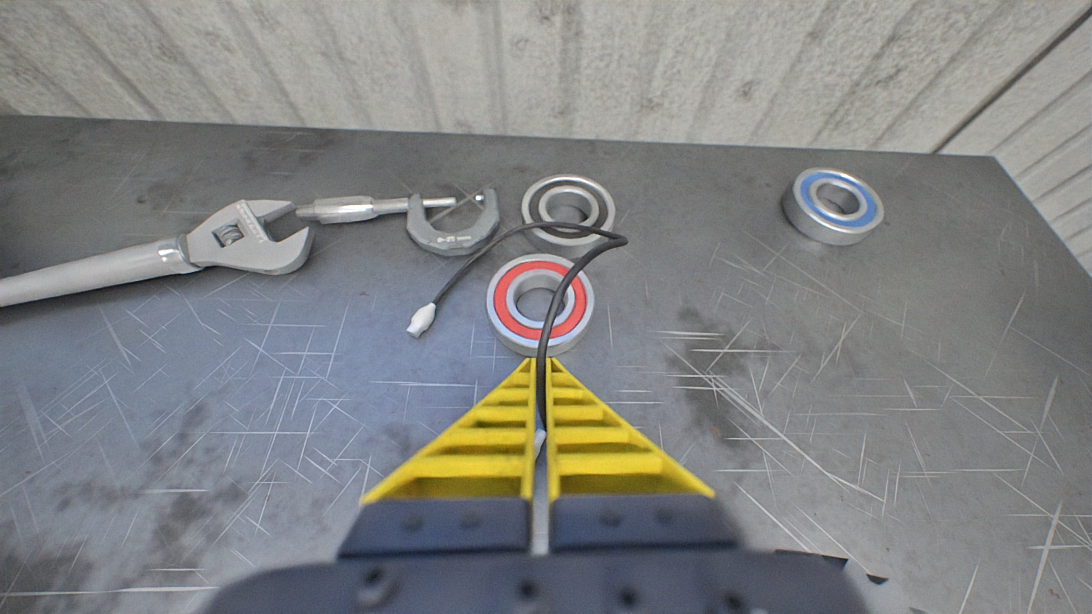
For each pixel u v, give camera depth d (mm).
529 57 294
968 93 321
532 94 320
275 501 196
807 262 290
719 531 77
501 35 281
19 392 215
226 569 182
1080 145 368
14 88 314
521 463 97
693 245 292
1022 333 269
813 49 290
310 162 313
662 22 274
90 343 231
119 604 174
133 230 272
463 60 296
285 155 315
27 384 218
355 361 234
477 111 334
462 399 226
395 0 261
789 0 262
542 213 277
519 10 267
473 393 228
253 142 320
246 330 240
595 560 63
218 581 179
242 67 300
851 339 260
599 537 75
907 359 255
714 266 283
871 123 346
